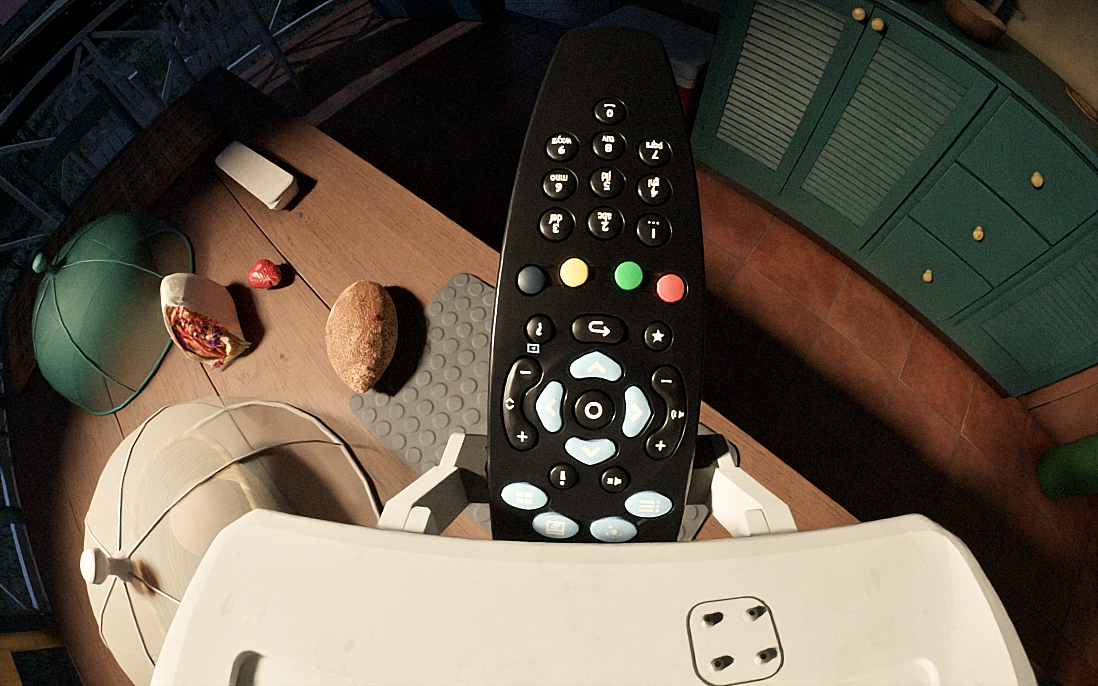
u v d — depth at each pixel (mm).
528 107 1645
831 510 353
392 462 386
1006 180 667
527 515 119
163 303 356
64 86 3170
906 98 741
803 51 850
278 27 2309
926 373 1156
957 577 66
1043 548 873
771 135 1127
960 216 836
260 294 466
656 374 114
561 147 116
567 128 117
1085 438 808
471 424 395
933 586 67
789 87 954
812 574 77
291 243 493
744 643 66
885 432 1093
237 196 539
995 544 915
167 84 1579
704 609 73
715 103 1165
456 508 126
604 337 114
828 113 930
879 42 685
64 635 274
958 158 739
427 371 417
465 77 1760
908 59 665
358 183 526
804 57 856
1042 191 602
